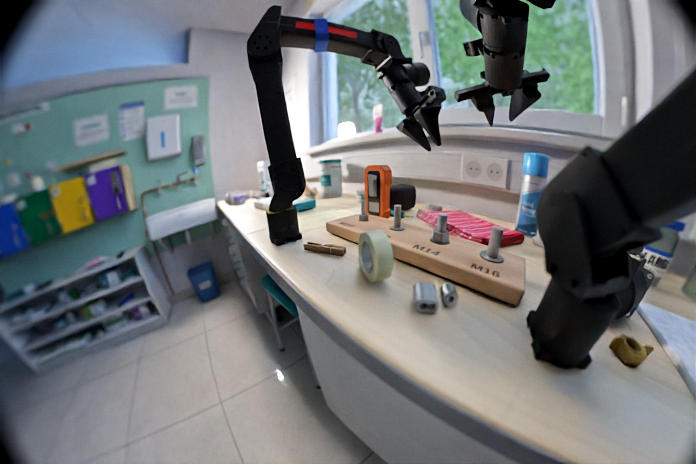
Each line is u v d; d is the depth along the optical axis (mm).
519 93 163
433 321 149
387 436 257
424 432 167
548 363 79
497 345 110
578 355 61
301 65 917
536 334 96
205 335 968
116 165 578
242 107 1264
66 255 416
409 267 240
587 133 217
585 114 202
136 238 885
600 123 178
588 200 55
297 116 1113
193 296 1354
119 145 607
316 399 690
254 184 1611
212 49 827
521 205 326
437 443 153
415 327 145
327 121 1073
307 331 351
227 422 505
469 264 188
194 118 988
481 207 515
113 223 711
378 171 399
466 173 483
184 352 797
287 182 289
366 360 136
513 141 362
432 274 220
